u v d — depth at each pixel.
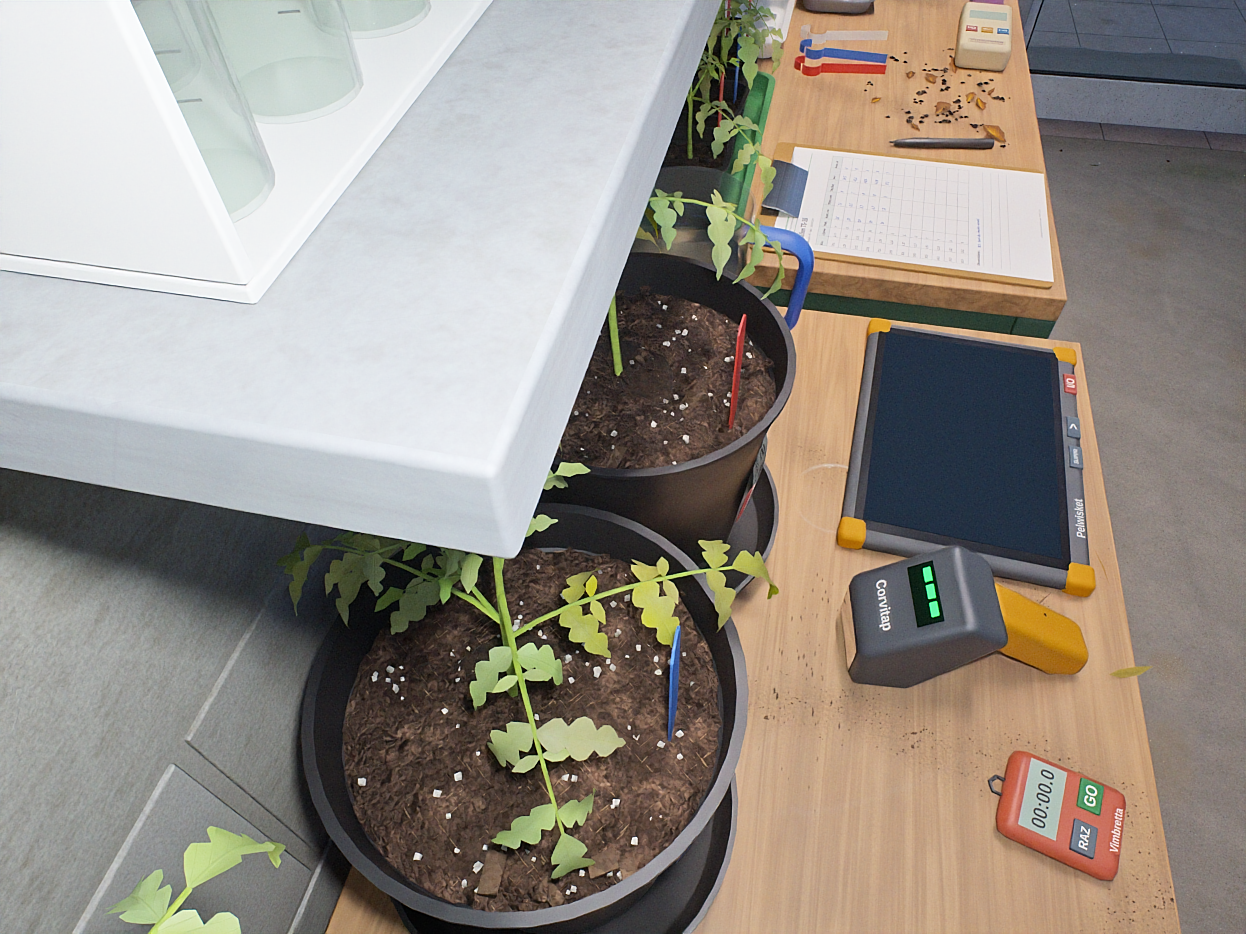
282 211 0.150
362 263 0.146
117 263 0.138
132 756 0.341
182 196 0.123
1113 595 0.628
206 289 0.138
